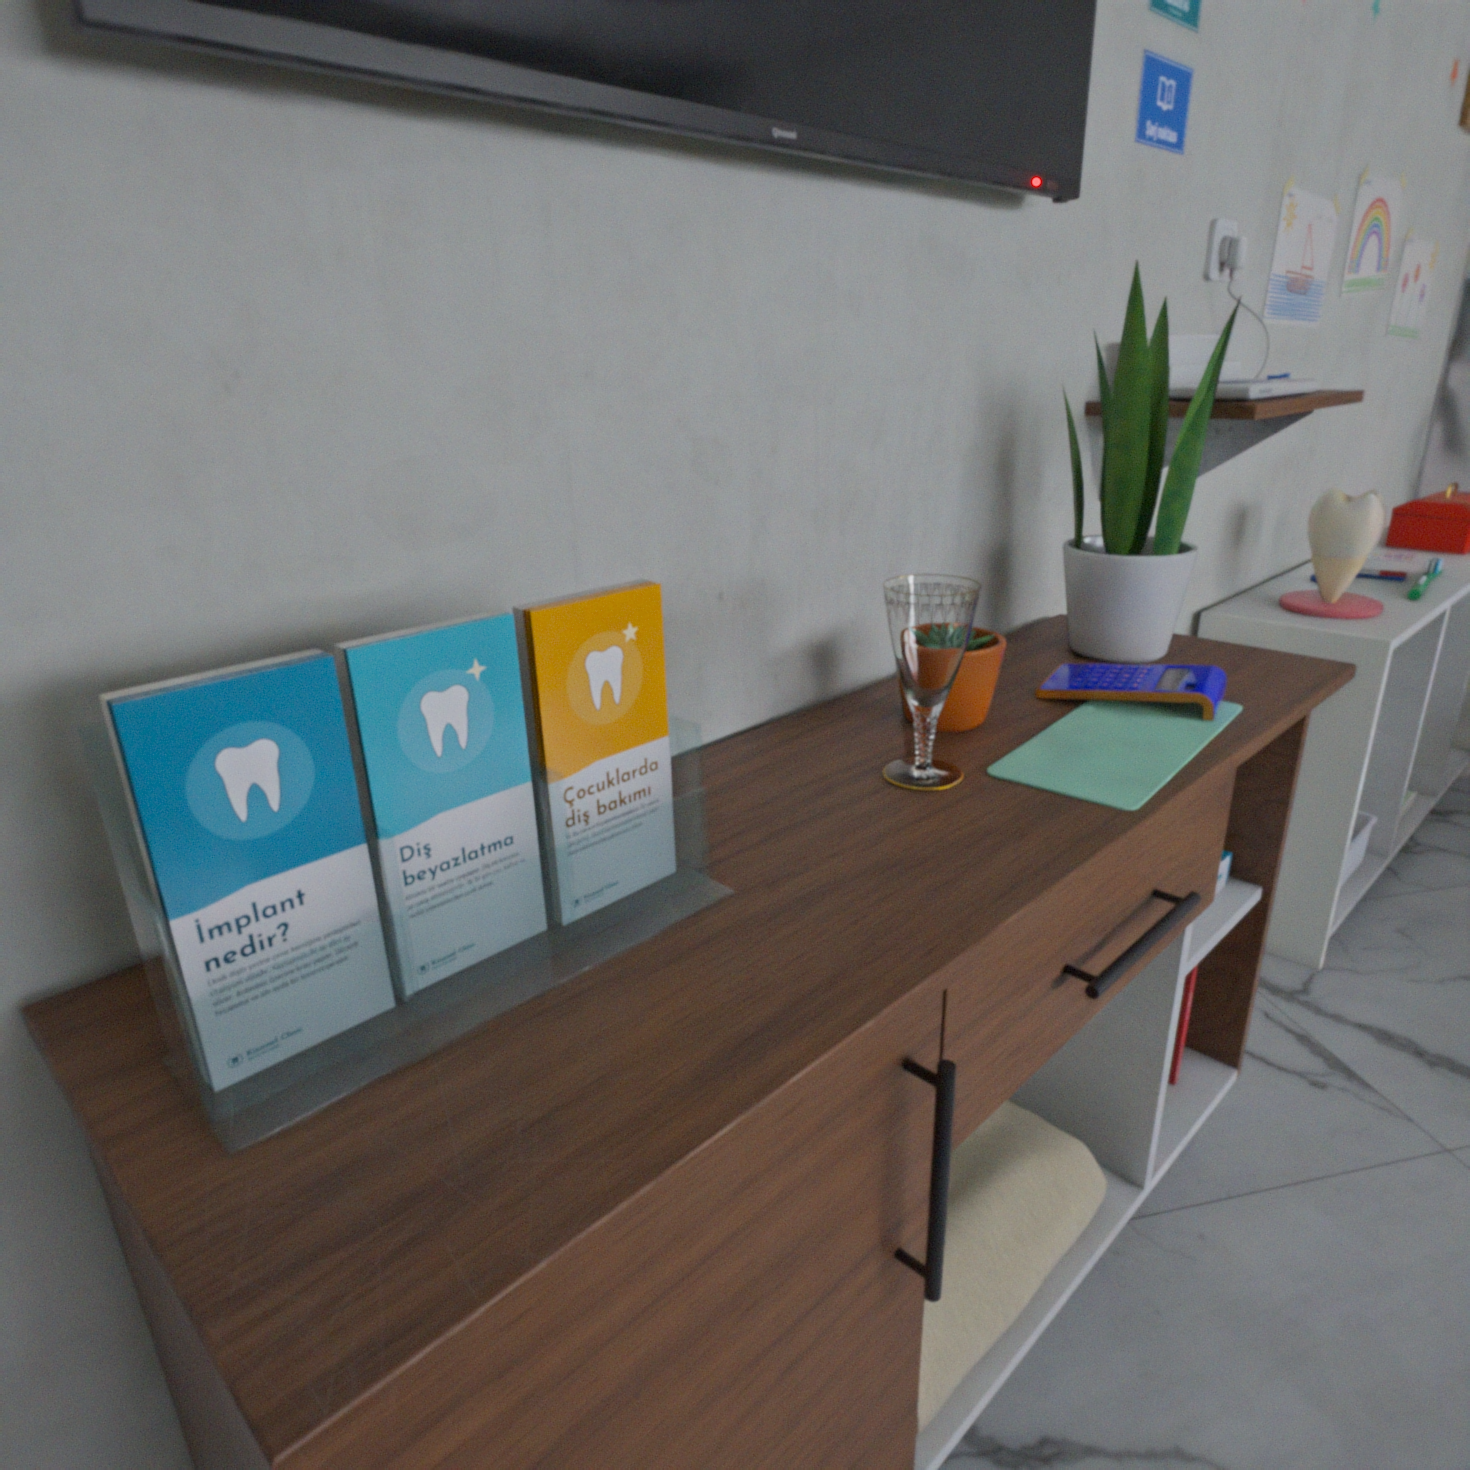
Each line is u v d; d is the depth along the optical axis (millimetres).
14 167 507
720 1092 507
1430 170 2159
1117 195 1270
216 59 557
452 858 582
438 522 718
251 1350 380
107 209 539
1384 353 2241
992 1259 1014
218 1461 589
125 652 596
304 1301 399
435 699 549
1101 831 769
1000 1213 1049
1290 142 1607
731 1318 557
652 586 635
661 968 610
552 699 600
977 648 978
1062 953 771
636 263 785
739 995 583
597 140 735
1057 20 992
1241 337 1655
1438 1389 1087
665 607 893
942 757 916
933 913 663
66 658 575
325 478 654
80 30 474
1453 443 3874
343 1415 358
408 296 664
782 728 995
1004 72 952
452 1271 411
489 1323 399
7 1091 608
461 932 600
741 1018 563
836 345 969
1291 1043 1628
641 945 635
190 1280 409
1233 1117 1475
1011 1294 1001
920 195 1003
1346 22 1650
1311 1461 1020
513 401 738
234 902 492
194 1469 763
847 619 1085
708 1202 514
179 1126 492
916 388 1073
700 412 867
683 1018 564
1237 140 1472
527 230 713
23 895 589
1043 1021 777
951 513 1178
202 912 482
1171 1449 1034
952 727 969
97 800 604
